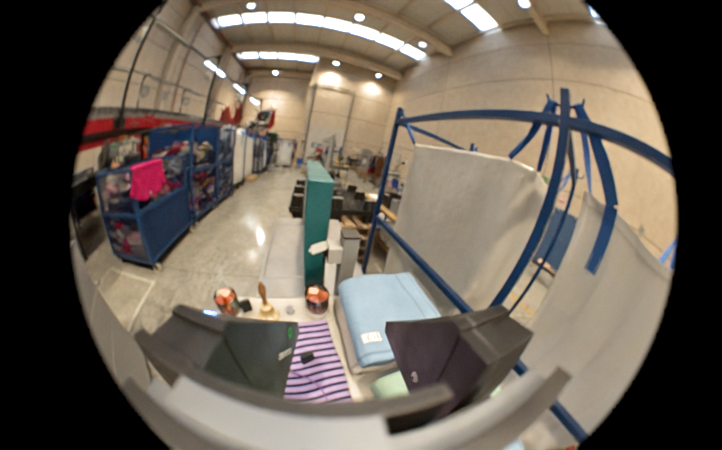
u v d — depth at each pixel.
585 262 0.298
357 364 0.346
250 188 4.423
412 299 0.501
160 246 0.970
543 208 0.382
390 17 4.320
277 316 0.462
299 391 0.265
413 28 4.898
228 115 8.202
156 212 0.902
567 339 0.281
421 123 9.311
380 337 0.361
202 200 2.073
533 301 1.953
